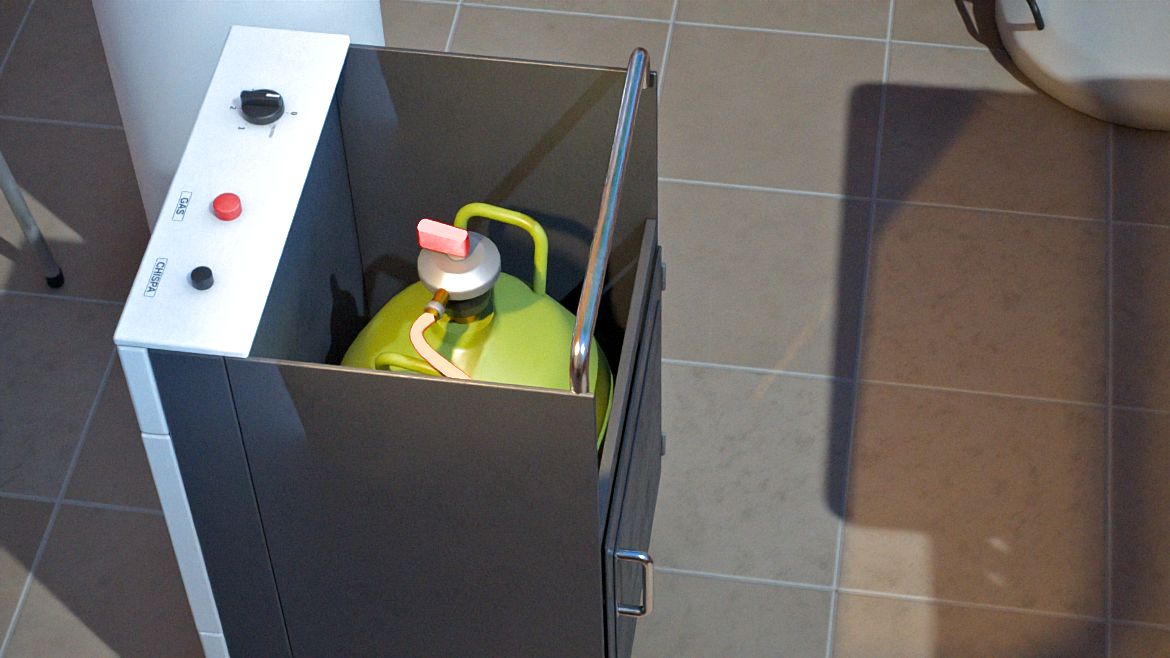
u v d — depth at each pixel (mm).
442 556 2198
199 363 2020
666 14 3424
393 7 3445
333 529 2191
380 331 2279
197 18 2554
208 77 2624
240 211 2105
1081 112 3271
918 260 3089
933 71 3332
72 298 3071
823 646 2689
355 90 2318
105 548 2800
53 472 2878
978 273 3071
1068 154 3216
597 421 2293
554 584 2206
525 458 2056
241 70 2234
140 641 2711
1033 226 3126
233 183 2133
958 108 3280
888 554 2774
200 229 2095
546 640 2287
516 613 2257
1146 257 3085
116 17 2612
